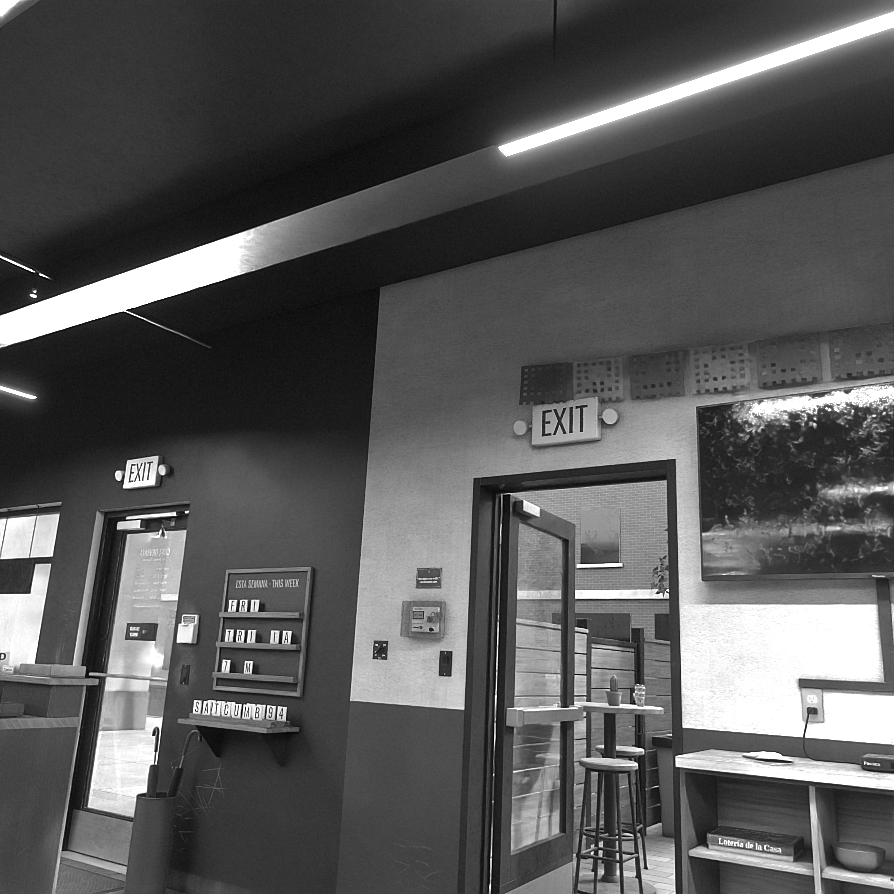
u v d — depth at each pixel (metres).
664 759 6.751
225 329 5.392
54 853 3.089
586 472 3.713
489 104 3.080
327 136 3.378
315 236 3.734
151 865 4.334
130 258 4.183
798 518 3.079
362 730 4.051
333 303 4.890
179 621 4.964
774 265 3.470
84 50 2.959
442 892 3.616
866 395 3.051
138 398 5.739
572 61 2.898
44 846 3.060
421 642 3.985
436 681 3.887
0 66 3.061
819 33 1.963
